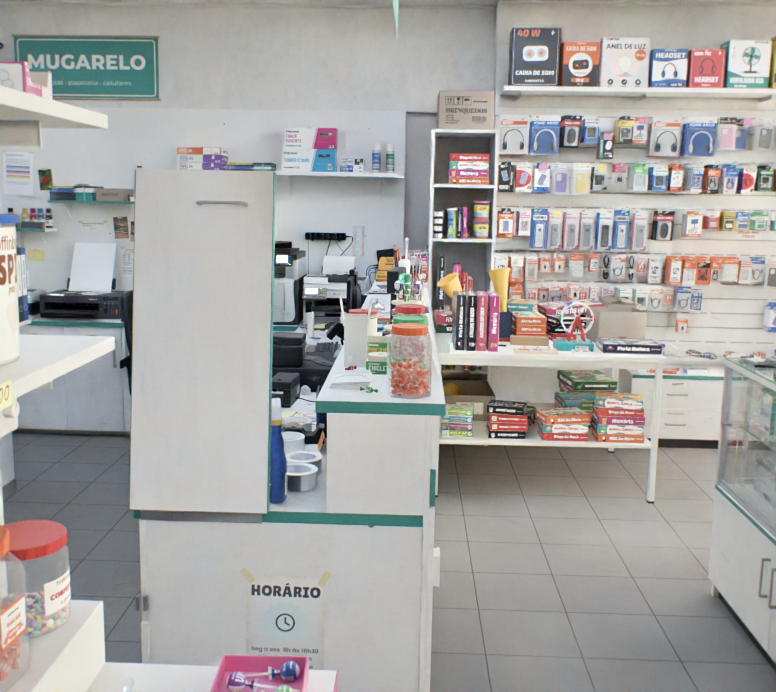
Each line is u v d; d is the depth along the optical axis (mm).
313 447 2835
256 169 5747
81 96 5955
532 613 3356
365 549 2258
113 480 4847
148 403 2223
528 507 4523
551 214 5691
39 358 1022
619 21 5615
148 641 2307
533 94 5643
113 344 1186
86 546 3929
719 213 5665
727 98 5662
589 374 5326
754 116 5655
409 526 2242
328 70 5874
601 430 4618
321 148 5807
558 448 5620
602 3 5582
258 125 5929
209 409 2217
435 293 5980
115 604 3375
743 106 5665
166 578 2293
